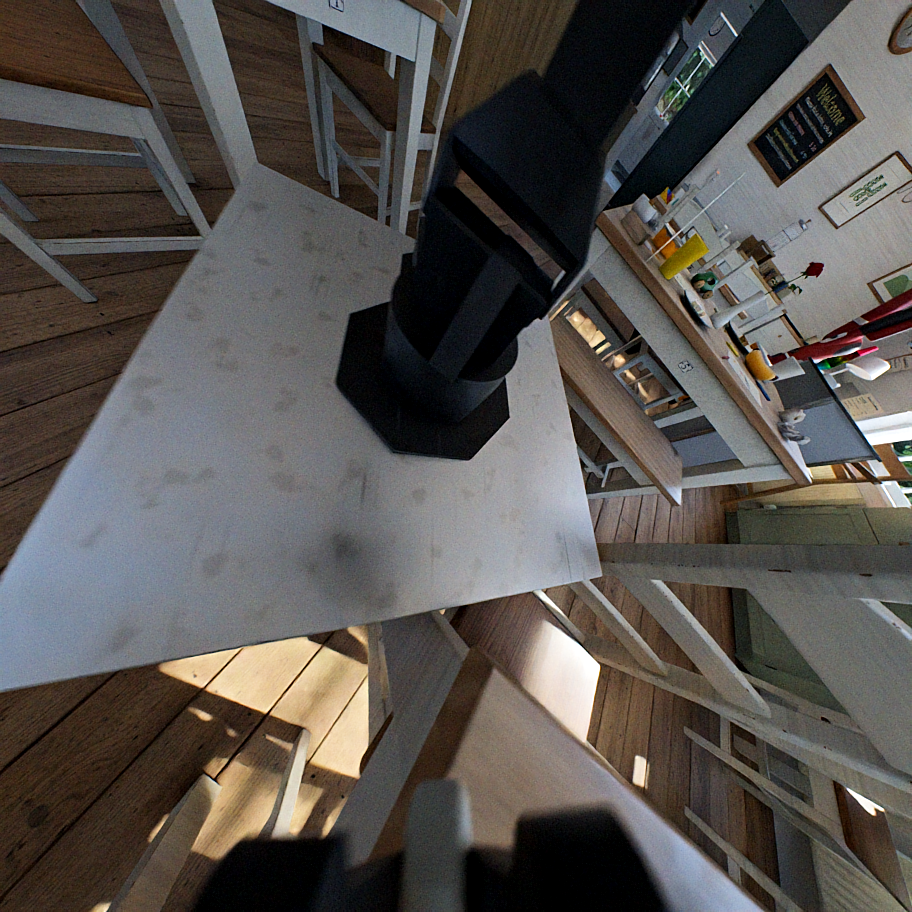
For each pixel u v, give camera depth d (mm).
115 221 728
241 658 554
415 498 198
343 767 568
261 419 166
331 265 237
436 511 202
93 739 434
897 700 181
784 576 170
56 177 695
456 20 800
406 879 58
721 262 2506
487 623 412
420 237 234
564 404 339
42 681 97
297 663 593
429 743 122
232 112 513
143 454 134
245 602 133
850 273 2358
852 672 189
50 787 401
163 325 158
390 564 173
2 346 541
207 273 182
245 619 131
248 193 222
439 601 179
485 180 112
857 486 1741
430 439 212
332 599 151
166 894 335
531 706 131
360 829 138
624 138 4559
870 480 1431
